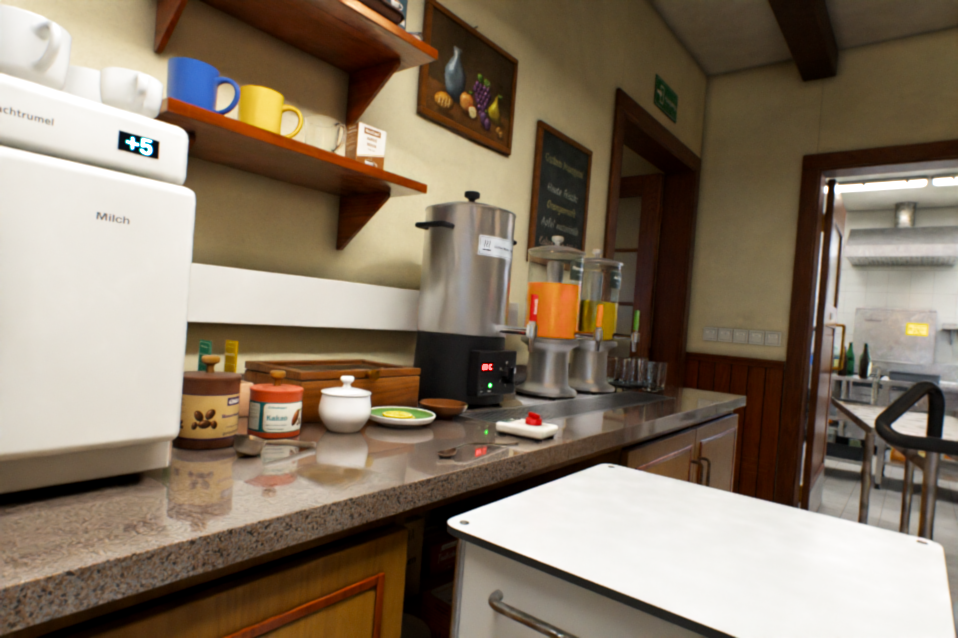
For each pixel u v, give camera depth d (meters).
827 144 3.053
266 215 1.227
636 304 3.487
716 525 0.699
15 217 0.495
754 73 3.297
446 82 1.623
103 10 0.965
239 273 1.119
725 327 3.341
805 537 0.681
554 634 0.537
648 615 0.508
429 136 1.603
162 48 1.022
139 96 0.607
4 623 0.389
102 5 0.963
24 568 0.414
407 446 0.881
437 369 1.304
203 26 1.096
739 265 3.306
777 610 0.491
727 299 3.340
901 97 2.859
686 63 3.160
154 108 0.640
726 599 0.504
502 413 1.261
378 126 1.455
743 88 3.332
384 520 0.722
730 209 3.350
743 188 3.310
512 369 1.340
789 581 0.552
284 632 0.587
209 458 0.732
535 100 2.010
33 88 0.526
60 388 0.530
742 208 3.309
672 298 3.395
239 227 1.181
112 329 0.561
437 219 1.321
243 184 1.181
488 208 1.298
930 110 2.785
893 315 5.719
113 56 0.981
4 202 0.489
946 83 2.751
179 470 0.672
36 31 0.546
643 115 2.697
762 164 3.251
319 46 1.237
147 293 0.584
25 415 0.510
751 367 3.229
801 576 0.566
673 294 3.392
